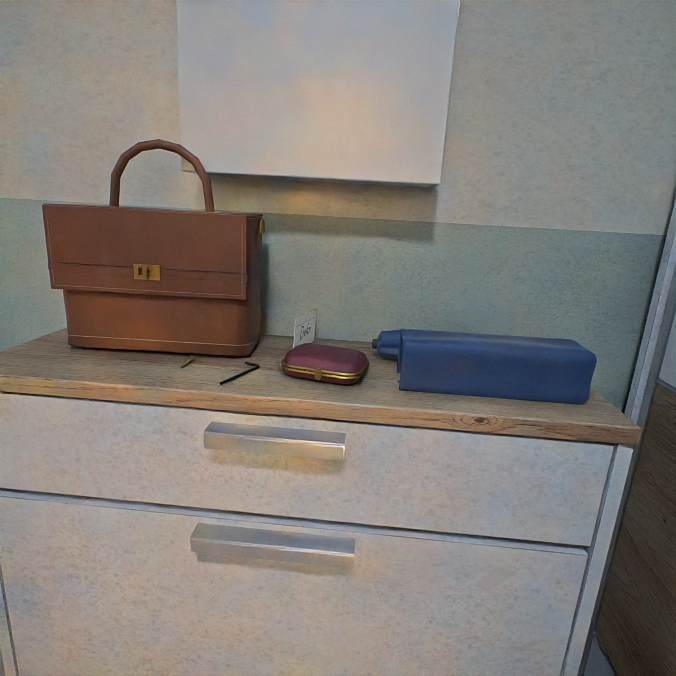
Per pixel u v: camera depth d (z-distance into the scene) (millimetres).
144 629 634
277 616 610
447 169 697
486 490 537
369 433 530
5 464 583
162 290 607
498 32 646
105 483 578
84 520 595
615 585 763
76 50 697
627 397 765
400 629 599
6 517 604
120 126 720
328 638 612
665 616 639
